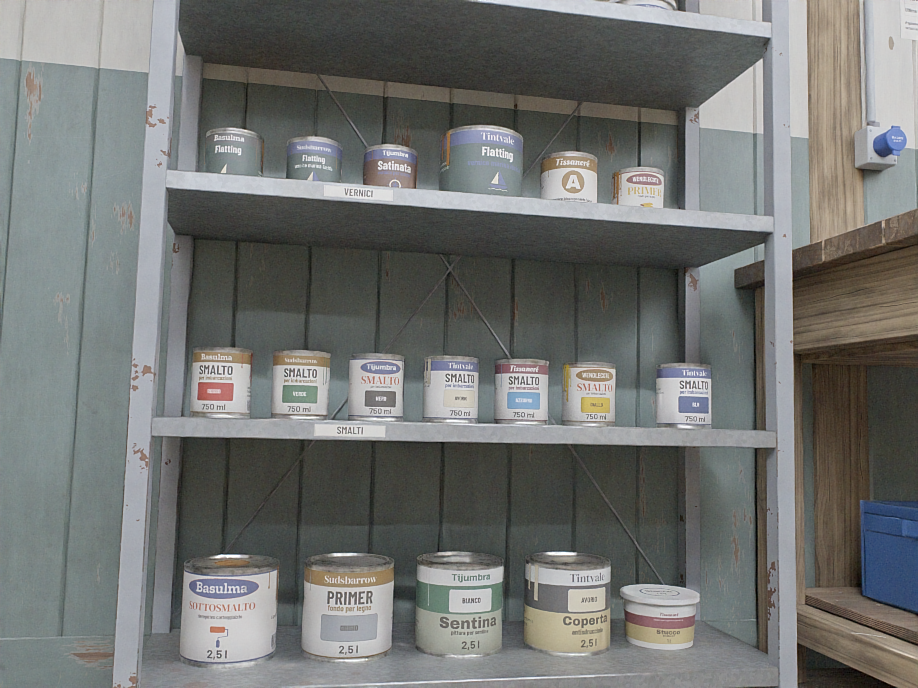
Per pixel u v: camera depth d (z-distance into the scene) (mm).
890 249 1431
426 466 1702
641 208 1435
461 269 1752
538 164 1806
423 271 1735
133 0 1666
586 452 1772
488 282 1761
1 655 1514
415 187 1540
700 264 1785
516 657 1439
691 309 1810
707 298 1858
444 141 1542
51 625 1540
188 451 1613
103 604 1560
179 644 1470
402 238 1599
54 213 1602
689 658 1458
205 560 1450
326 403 1465
